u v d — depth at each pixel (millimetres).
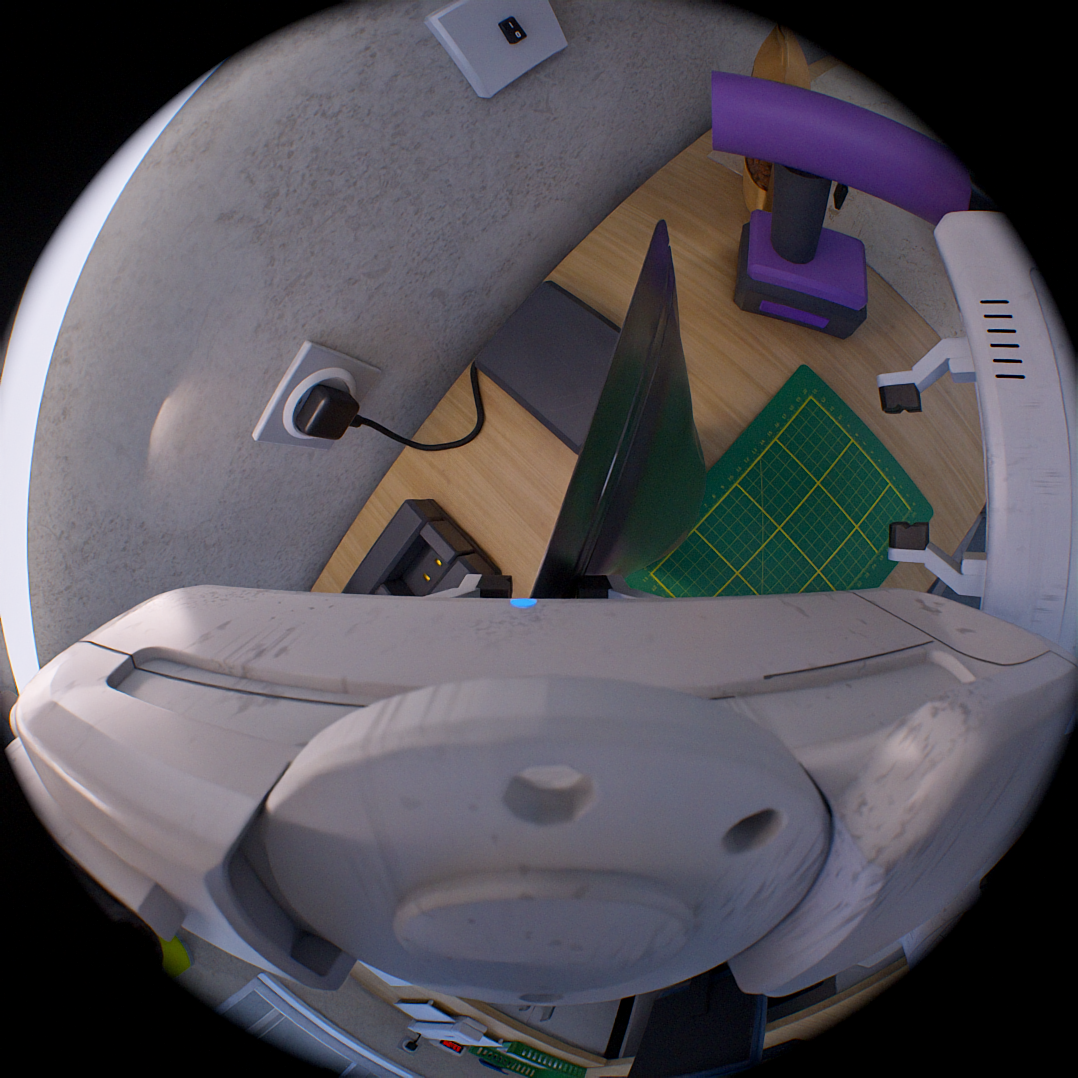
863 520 284
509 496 379
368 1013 765
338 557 446
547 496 369
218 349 195
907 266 239
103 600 220
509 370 335
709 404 321
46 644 172
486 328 392
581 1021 783
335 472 386
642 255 326
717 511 323
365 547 433
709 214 301
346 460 386
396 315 295
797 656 59
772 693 54
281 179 141
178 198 103
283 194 149
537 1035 666
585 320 313
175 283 140
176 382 184
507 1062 671
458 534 378
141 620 63
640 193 319
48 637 173
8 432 69
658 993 977
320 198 169
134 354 146
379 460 431
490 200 258
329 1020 647
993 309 70
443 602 84
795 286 236
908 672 52
